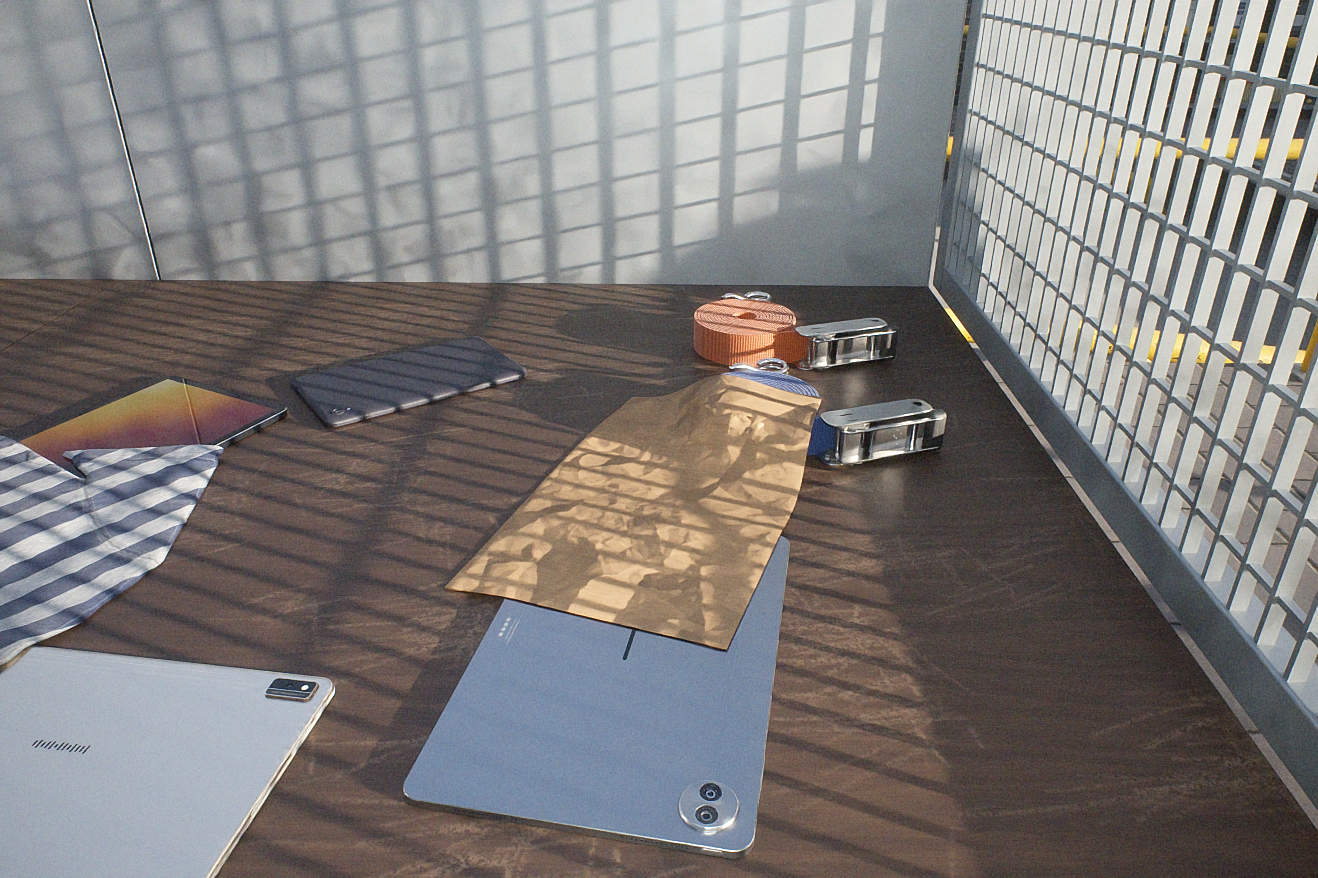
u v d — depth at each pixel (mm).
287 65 1101
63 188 1173
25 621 596
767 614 606
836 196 1159
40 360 986
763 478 758
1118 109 713
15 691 540
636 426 848
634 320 1095
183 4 1073
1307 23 492
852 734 522
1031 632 600
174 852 444
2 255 1215
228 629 600
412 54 1093
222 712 525
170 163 1156
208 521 713
